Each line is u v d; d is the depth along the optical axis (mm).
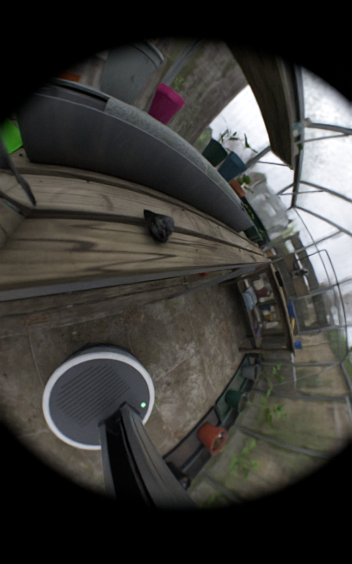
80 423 147
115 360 369
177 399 621
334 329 703
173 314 935
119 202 87
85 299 363
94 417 193
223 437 465
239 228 327
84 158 57
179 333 899
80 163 59
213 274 1059
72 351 391
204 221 195
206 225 193
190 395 696
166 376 670
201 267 147
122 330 632
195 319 1073
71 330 433
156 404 522
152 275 116
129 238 83
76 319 474
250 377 1073
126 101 68
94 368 301
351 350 470
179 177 119
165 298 944
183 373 760
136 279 110
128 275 84
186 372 779
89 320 525
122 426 206
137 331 692
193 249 135
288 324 872
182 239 128
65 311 294
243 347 1471
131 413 254
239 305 1827
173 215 136
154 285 610
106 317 598
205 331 1098
